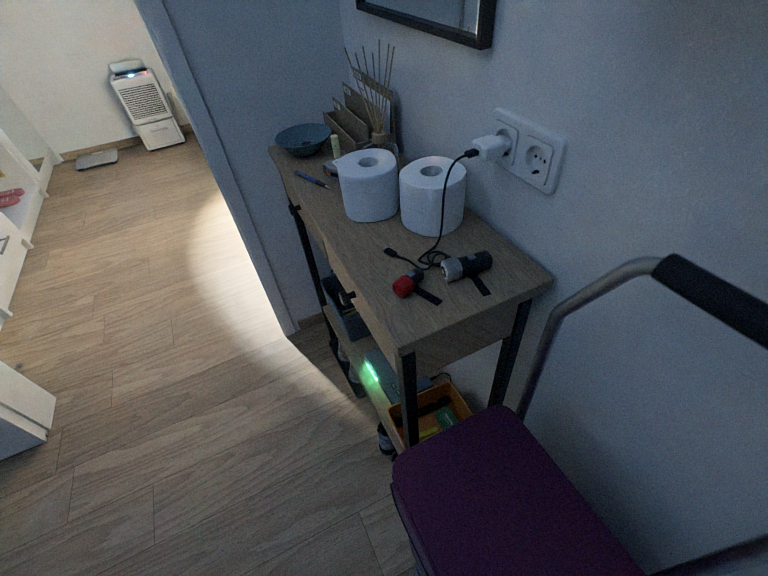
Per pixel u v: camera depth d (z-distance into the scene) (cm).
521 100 53.0
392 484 57.9
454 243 66.3
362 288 60.6
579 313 58.3
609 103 41.9
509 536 51.7
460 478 57.5
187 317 174.8
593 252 51.5
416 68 74.0
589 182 47.9
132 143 322.2
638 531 65.4
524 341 75.5
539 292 58.9
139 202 254.0
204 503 117.7
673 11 34.1
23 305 191.0
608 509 70.8
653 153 39.7
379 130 78.4
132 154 310.0
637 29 37.0
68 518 118.8
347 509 112.8
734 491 46.2
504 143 55.8
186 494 120.1
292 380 146.0
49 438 138.4
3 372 131.0
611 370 56.6
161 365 156.8
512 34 50.3
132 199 257.7
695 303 31.1
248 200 117.3
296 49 97.5
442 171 65.5
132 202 254.8
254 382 146.9
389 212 72.2
